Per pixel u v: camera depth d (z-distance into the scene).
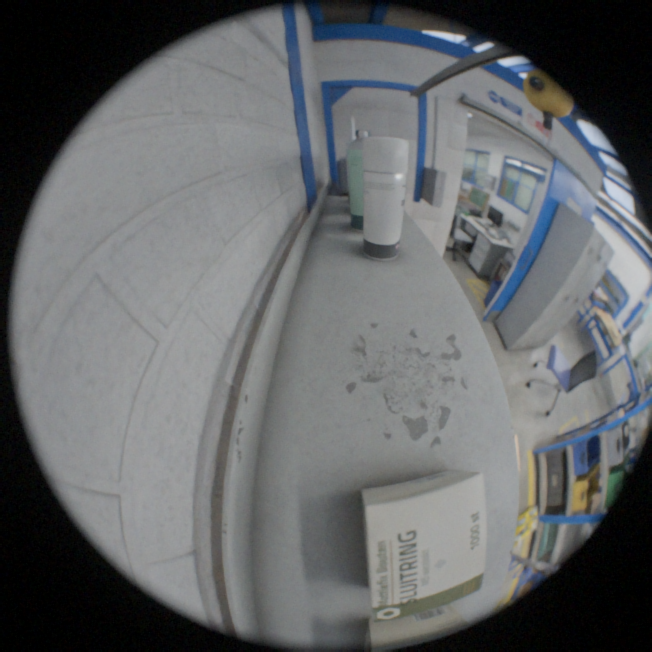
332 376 0.177
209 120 0.073
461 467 0.108
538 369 1.434
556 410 1.037
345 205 0.512
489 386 0.150
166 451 0.073
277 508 0.100
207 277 0.140
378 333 0.205
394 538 0.054
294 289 0.262
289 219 0.348
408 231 0.369
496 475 0.092
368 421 0.148
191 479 0.084
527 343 1.511
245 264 0.201
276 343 0.198
